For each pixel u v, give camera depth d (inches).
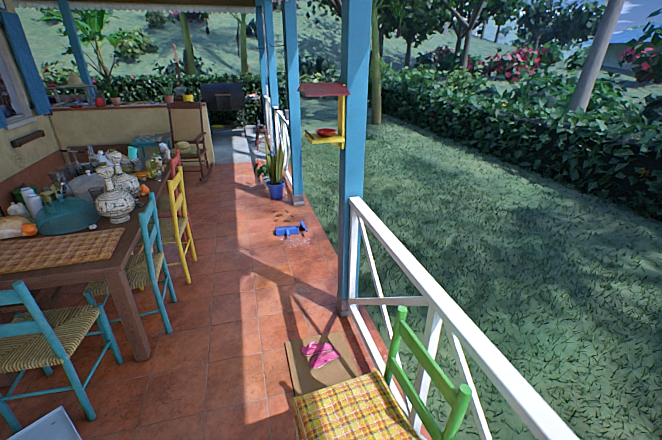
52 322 69.55
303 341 87.34
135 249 129.59
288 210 161.66
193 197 176.48
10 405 72.19
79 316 71.13
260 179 201.40
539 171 211.33
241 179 201.43
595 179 183.66
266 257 124.45
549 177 208.62
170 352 84.94
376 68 336.79
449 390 37.96
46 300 81.88
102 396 74.06
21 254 69.68
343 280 90.68
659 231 144.00
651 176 157.56
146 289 107.62
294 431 67.18
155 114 206.23
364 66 67.77
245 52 355.40
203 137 200.08
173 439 65.81
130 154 123.89
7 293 53.05
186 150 188.29
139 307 100.01
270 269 117.54
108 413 70.56
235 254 126.32
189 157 185.75
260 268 118.08
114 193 81.59
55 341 59.47
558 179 201.18
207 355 84.11
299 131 150.52
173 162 114.65
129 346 86.70
